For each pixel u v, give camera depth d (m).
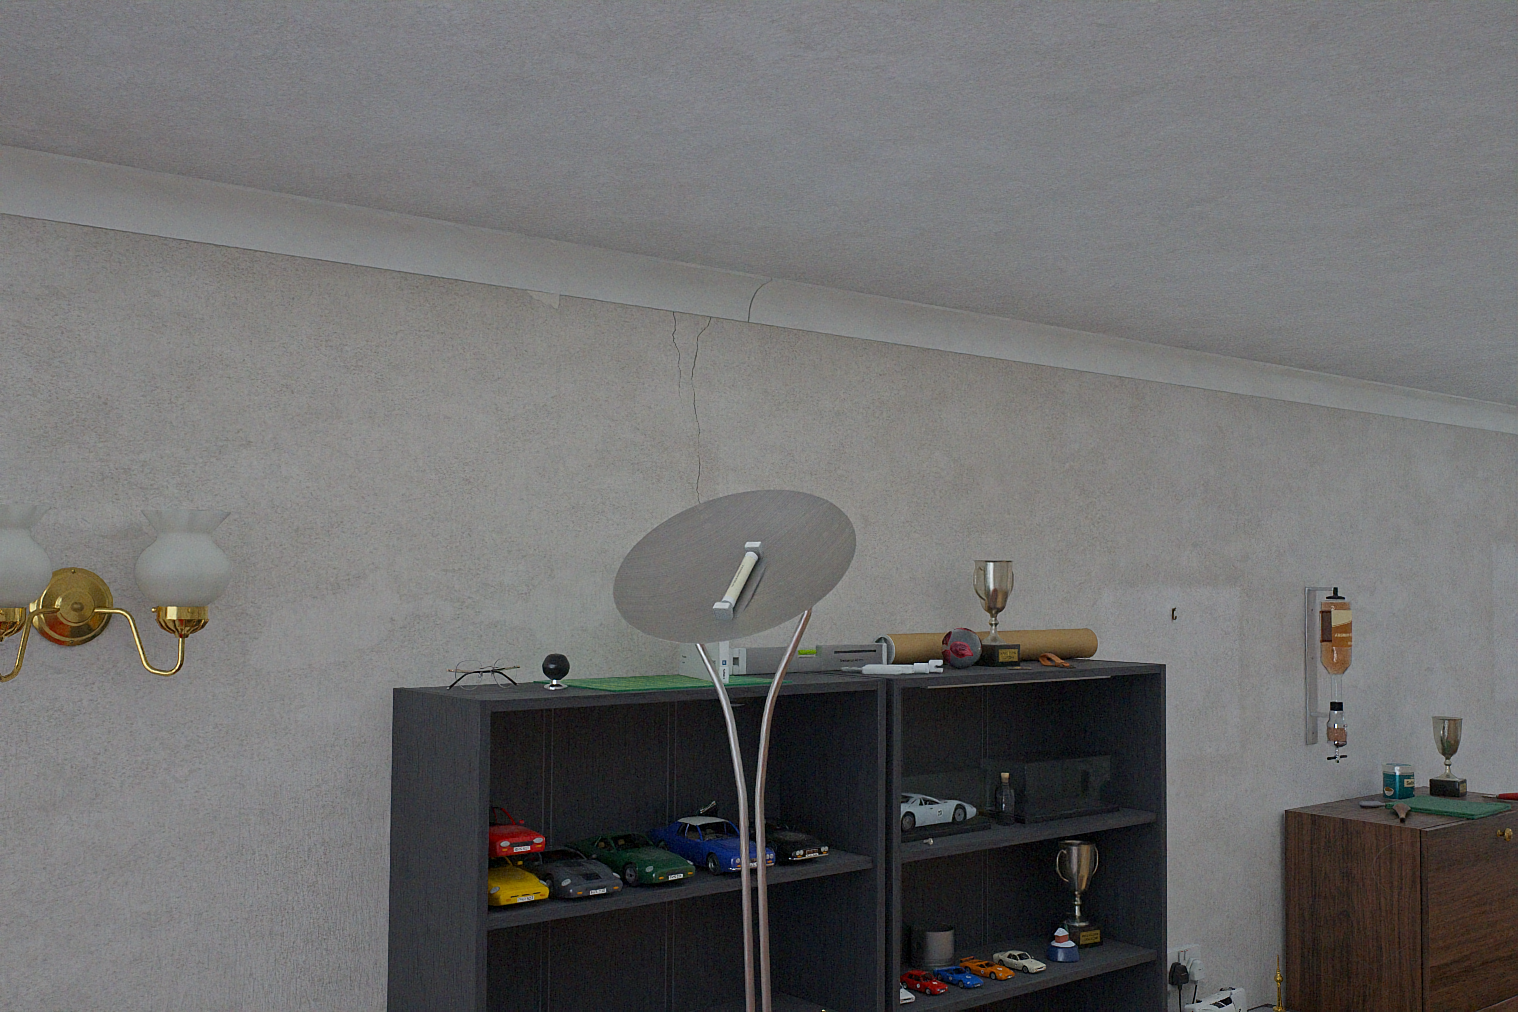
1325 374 3.952
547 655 2.332
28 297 2.005
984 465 3.201
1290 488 3.962
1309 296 2.885
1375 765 4.195
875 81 1.650
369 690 2.296
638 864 2.324
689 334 2.709
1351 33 1.493
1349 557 4.142
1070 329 3.284
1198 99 1.703
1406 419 4.369
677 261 2.605
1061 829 2.913
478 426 2.430
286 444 2.225
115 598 2.063
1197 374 3.688
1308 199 2.147
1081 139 1.862
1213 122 1.788
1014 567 3.252
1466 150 1.896
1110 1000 3.183
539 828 2.459
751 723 2.750
